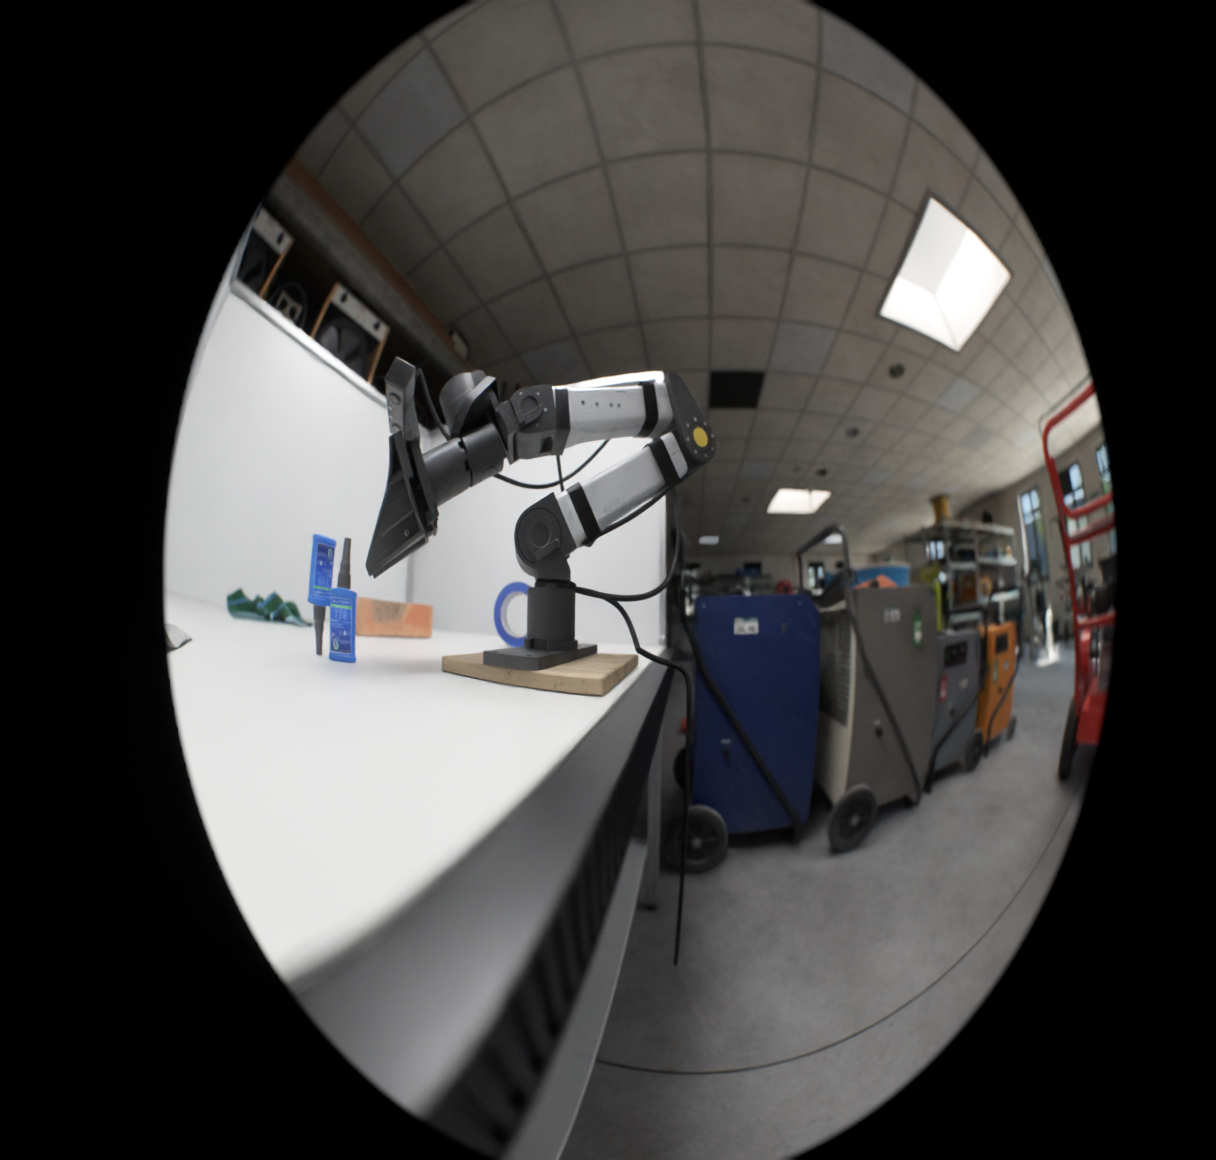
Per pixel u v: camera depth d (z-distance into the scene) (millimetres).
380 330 833
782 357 2305
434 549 1038
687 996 414
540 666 262
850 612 946
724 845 887
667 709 3222
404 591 1015
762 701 1006
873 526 6496
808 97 371
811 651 992
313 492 541
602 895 88
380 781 68
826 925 509
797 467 4248
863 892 557
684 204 1196
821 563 9915
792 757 961
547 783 107
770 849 951
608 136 805
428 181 715
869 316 1567
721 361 2486
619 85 529
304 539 516
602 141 830
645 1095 157
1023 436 1366
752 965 470
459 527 1022
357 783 60
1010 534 2560
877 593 951
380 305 766
